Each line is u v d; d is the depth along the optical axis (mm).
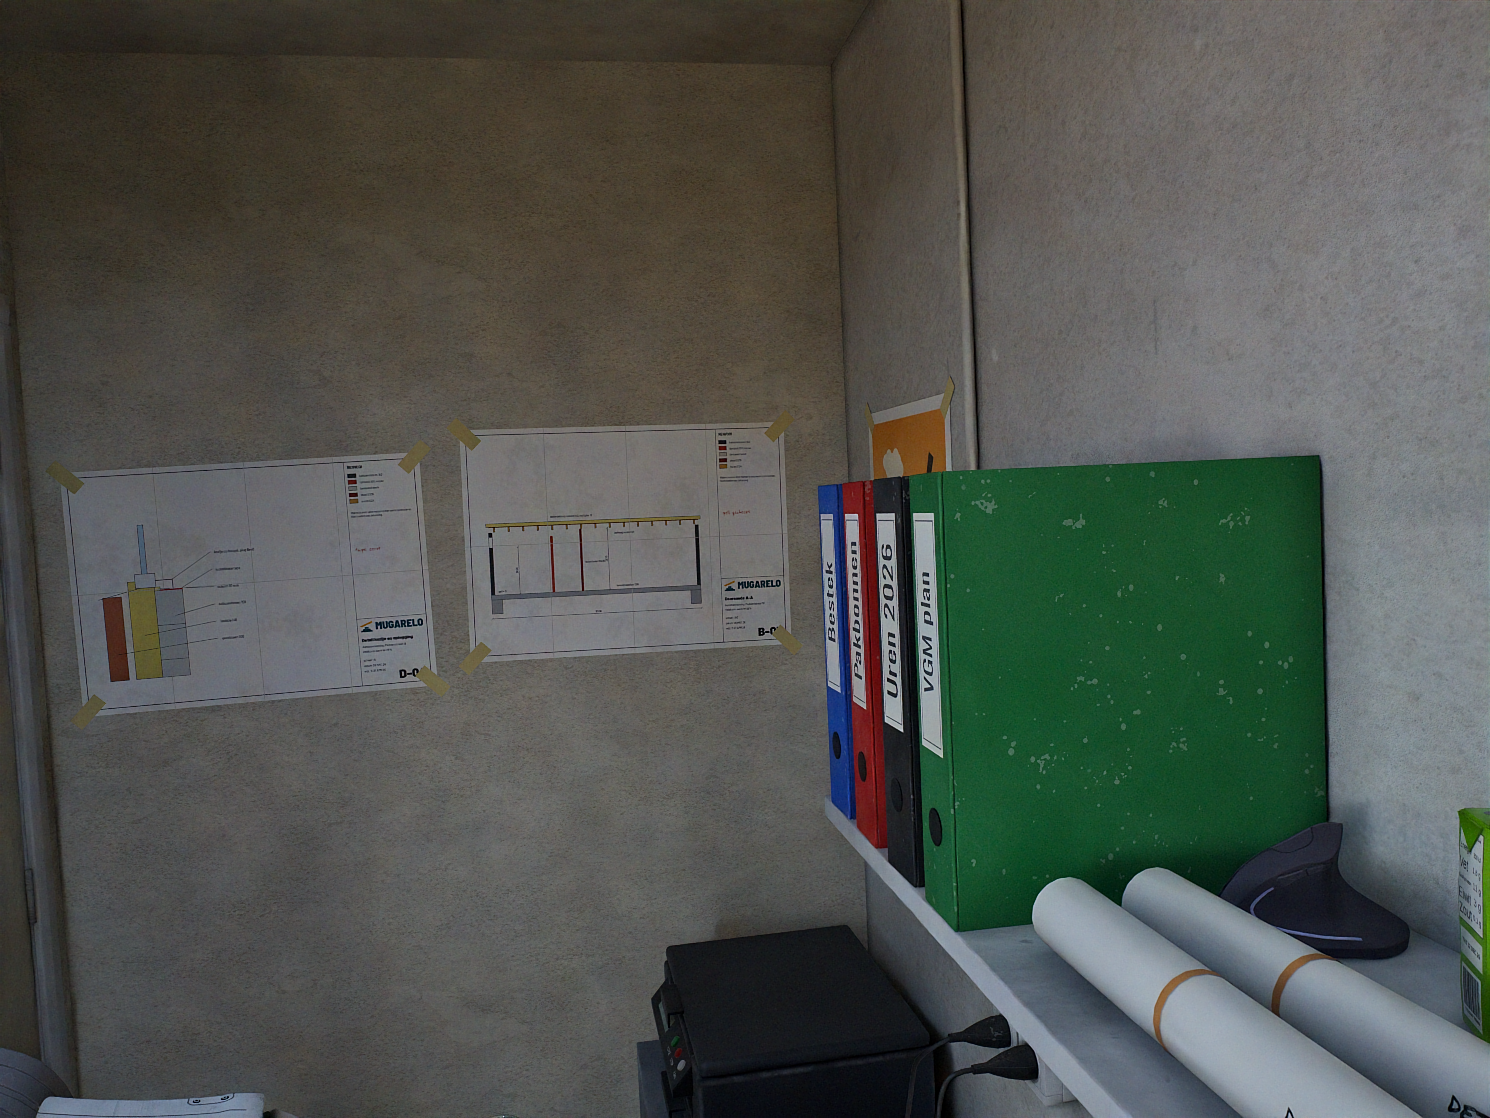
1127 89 1002
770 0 1740
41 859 1775
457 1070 1971
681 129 1970
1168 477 750
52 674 1832
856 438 1976
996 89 1289
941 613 733
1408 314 687
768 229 2004
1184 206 923
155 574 1852
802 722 2052
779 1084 1515
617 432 1972
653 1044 1960
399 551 1917
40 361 1809
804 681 2049
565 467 1959
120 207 1820
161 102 1824
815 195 2016
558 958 1993
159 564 1852
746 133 1990
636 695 1998
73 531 1827
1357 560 744
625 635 1989
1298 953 573
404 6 1700
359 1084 1943
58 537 1825
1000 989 664
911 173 1603
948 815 741
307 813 1910
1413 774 704
